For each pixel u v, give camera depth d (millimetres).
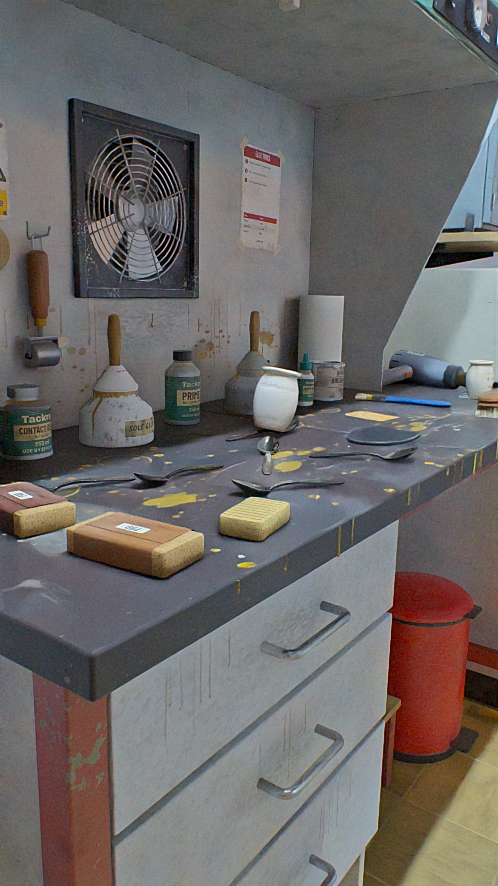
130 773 567
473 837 1487
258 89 1473
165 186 1340
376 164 1590
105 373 1058
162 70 1244
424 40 1196
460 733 1767
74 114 1088
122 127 1188
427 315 1882
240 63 1336
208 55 1294
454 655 1676
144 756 579
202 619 550
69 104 1090
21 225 1056
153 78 1230
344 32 1166
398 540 2026
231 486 850
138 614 513
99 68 1132
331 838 923
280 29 1158
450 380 1737
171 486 845
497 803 1588
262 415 1125
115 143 1268
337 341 1637
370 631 935
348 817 961
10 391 954
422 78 1408
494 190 1745
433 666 1661
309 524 717
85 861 538
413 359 1800
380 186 1593
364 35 1178
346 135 1621
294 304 1703
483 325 1799
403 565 2030
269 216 1565
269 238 1577
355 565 864
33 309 1068
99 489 827
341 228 1667
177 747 615
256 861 766
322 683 835
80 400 1198
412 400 1492
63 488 828
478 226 1766
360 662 919
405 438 1123
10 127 1018
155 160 1252
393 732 1615
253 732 719
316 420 1295
